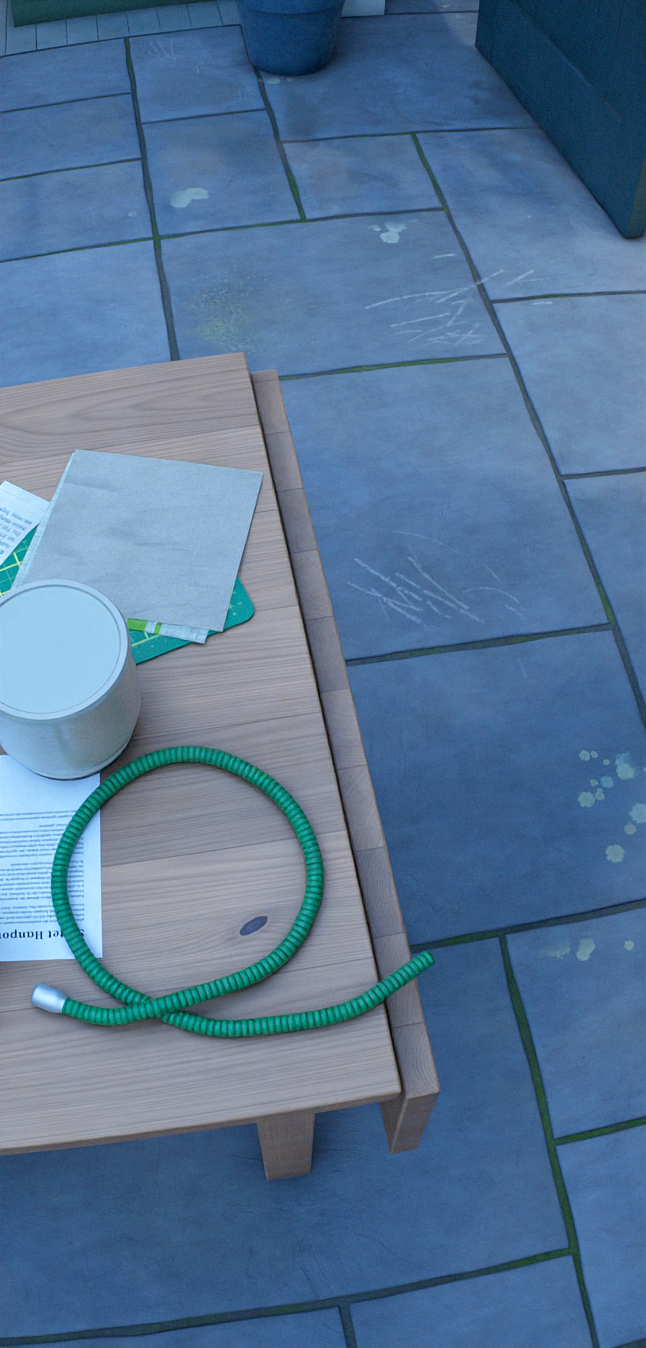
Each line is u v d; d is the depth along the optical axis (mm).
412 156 2589
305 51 2691
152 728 1019
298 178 2539
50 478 1151
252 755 1007
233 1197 1517
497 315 2318
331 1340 1420
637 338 2295
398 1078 876
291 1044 889
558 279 2377
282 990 909
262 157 2580
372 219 2464
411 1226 1497
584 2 2252
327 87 2742
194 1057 883
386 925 968
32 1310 1430
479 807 1799
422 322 2301
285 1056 884
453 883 1740
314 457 2125
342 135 2631
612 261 2414
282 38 2643
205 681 1041
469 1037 1627
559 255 2417
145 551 1102
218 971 916
